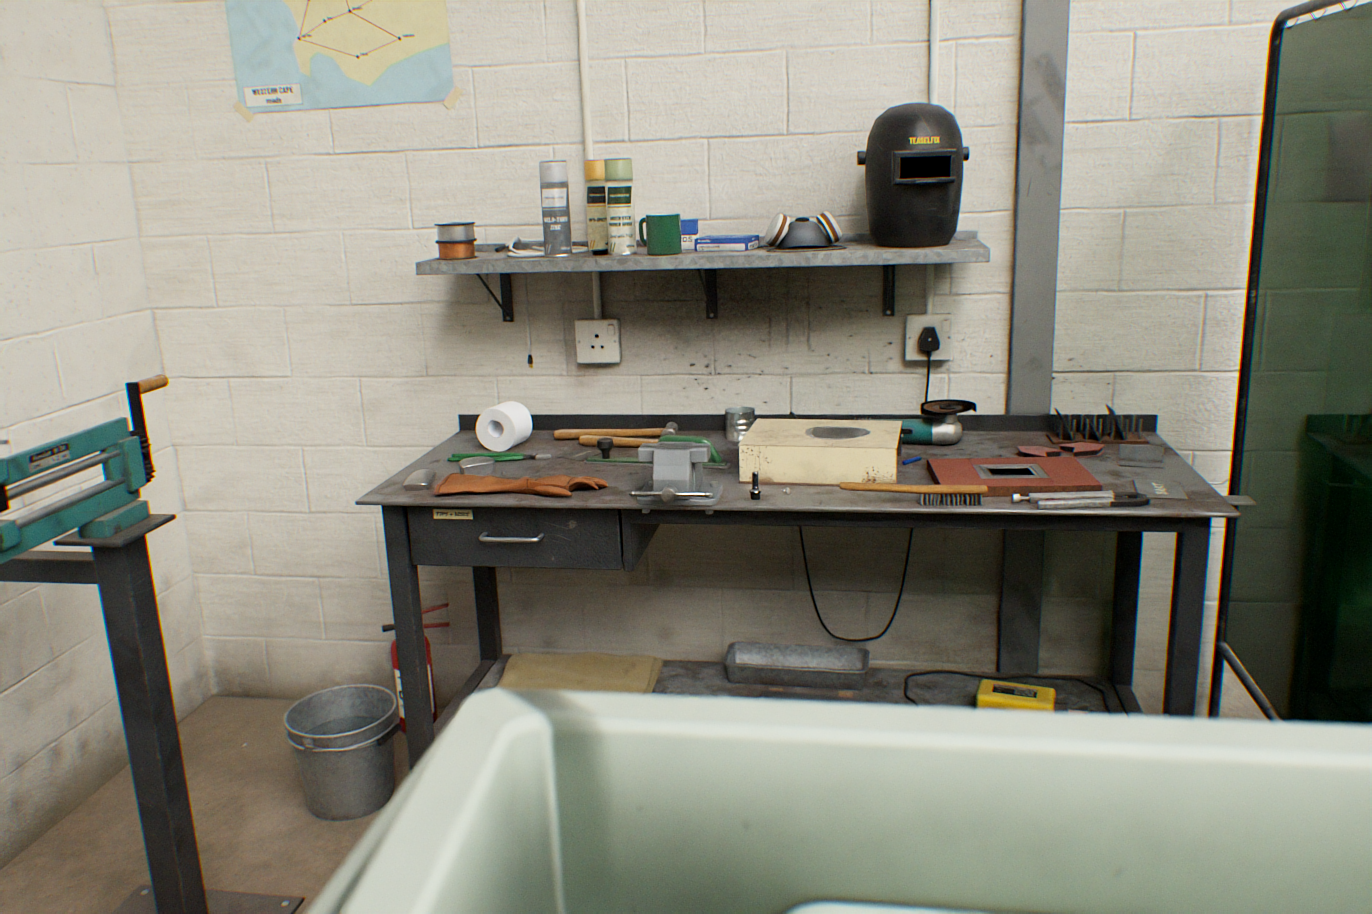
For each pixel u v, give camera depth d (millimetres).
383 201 2945
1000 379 2799
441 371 3041
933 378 2825
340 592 3270
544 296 2939
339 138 2921
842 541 2975
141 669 2156
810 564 3007
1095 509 2161
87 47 2874
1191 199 2620
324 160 2944
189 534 3306
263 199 3000
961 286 2757
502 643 3224
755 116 2733
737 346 2888
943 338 2753
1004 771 1083
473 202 2906
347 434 3137
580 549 2412
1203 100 2560
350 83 2875
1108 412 2686
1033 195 2640
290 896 2445
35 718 2707
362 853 1005
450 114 2857
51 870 2588
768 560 3024
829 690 2834
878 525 2287
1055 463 2403
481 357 3011
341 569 3250
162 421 3187
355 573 3246
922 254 2430
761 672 2863
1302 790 1038
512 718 1158
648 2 2708
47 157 2735
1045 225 2653
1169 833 1071
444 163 2892
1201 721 1107
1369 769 1023
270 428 3172
